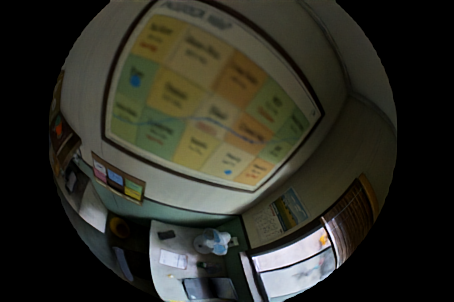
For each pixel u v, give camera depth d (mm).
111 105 248
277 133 420
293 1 129
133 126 306
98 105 233
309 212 419
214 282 319
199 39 221
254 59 271
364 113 264
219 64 268
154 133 335
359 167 250
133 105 273
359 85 241
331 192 363
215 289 235
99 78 189
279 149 469
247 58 267
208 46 236
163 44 207
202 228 968
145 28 160
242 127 380
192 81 280
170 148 375
